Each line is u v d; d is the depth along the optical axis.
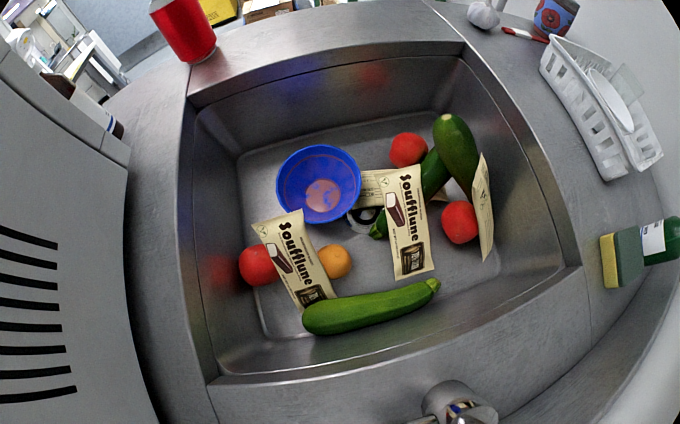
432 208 0.354
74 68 0.594
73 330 0.088
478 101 0.274
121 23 1.113
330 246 0.307
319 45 0.241
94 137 0.143
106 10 0.850
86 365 0.086
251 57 0.244
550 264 0.204
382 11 0.261
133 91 0.262
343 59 0.257
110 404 0.088
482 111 0.275
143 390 0.132
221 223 0.290
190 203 0.224
